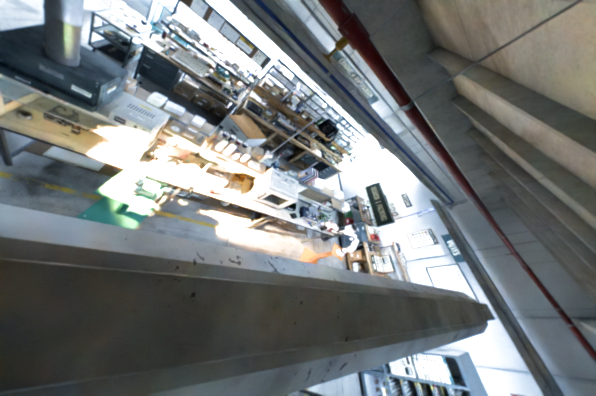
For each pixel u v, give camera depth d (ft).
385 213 6.045
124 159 7.343
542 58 2.470
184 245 1.123
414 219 17.166
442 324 2.274
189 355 0.713
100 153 6.928
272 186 9.464
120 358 0.606
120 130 7.783
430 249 15.159
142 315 0.685
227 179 9.163
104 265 0.795
